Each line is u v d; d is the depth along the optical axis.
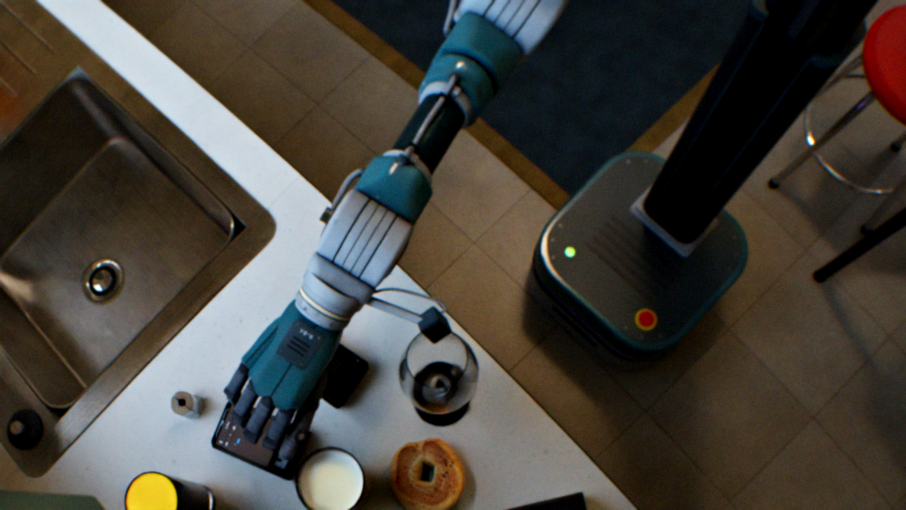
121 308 1.123
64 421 0.959
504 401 0.832
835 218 1.531
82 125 1.077
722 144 1.031
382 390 0.865
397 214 0.626
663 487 1.616
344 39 1.834
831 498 1.521
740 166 1.041
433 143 0.628
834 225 1.532
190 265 1.099
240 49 1.903
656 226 1.401
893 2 1.491
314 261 0.641
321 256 0.643
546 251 1.465
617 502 0.798
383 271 0.617
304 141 1.848
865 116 1.513
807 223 1.548
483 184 1.736
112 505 0.941
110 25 0.976
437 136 0.628
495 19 0.631
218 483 0.908
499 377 0.834
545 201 1.700
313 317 0.655
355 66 1.824
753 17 0.780
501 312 1.717
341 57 1.834
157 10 1.971
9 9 1.015
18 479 0.976
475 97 0.632
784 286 1.560
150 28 1.973
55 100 1.004
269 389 0.684
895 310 1.493
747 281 1.582
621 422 1.644
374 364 0.868
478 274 1.733
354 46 1.826
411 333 0.860
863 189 1.364
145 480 0.774
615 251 1.431
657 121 1.635
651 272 1.412
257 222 0.906
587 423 1.662
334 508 0.759
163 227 1.112
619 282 1.428
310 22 1.858
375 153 1.803
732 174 1.072
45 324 1.154
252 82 1.890
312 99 1.848
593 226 1.443
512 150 1.718
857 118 1.518
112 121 1.090
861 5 0.643
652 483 1.622
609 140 1.662
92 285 1.136
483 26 0.628
